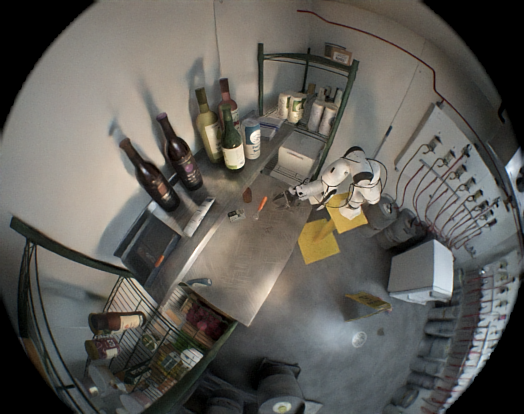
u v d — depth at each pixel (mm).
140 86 222
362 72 713
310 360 1198
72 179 174
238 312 772
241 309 780
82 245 245
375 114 964
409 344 1001
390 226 1581
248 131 458
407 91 570
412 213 1400
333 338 1308
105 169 262
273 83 740
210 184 529
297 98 627
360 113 1057
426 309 1205
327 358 1186
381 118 953
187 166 412
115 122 224
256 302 800
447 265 795
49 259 126
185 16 133
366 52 528
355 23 333
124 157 303
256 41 401
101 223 302
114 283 395
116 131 241
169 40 176
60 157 121
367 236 1857
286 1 238
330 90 954
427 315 1145
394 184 1385
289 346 1308
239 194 522
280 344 1325
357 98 952
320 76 965
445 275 751
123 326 232
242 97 607
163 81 268
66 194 168
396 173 1268
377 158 1313
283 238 977
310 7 346
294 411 513
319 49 725
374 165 620
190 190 506
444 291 674
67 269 190
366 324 1333
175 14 108
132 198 389
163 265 396
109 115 198
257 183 1180
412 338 1038
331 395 874
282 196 1010
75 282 218
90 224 264
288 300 1569
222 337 475
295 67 821
